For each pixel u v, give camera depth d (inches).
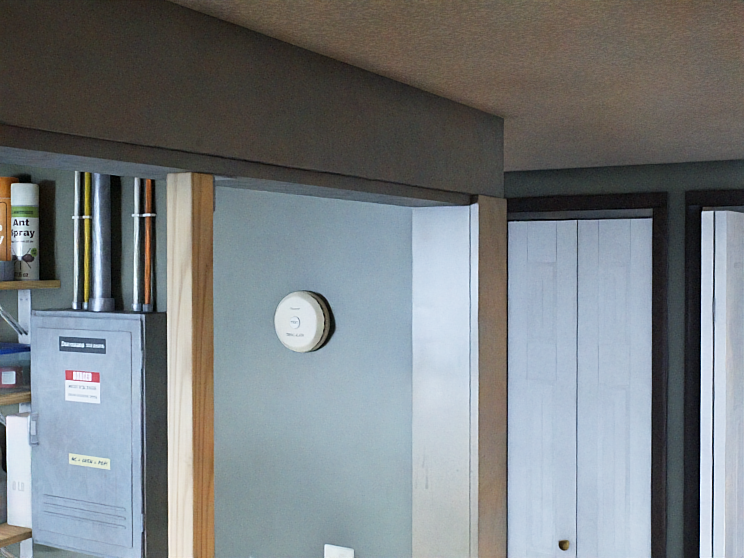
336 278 76.34
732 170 104.62
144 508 82.09
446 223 70.53
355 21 44.09
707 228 93.96
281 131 47.87
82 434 85.11
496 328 72.35
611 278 112.22
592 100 65.81
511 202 117.00
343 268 76.00
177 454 43.75
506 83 59.49
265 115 46.67
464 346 69.96
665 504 108.26
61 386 86.35
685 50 50.23
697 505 106.73
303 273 77.93
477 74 56.62
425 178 62.11
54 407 86.85
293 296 76.64
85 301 89.06
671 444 108.39
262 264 79.99
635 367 110.76
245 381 81.08
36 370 88.08
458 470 70.36
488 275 70.90
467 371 69.87
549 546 116.63
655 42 48.39
